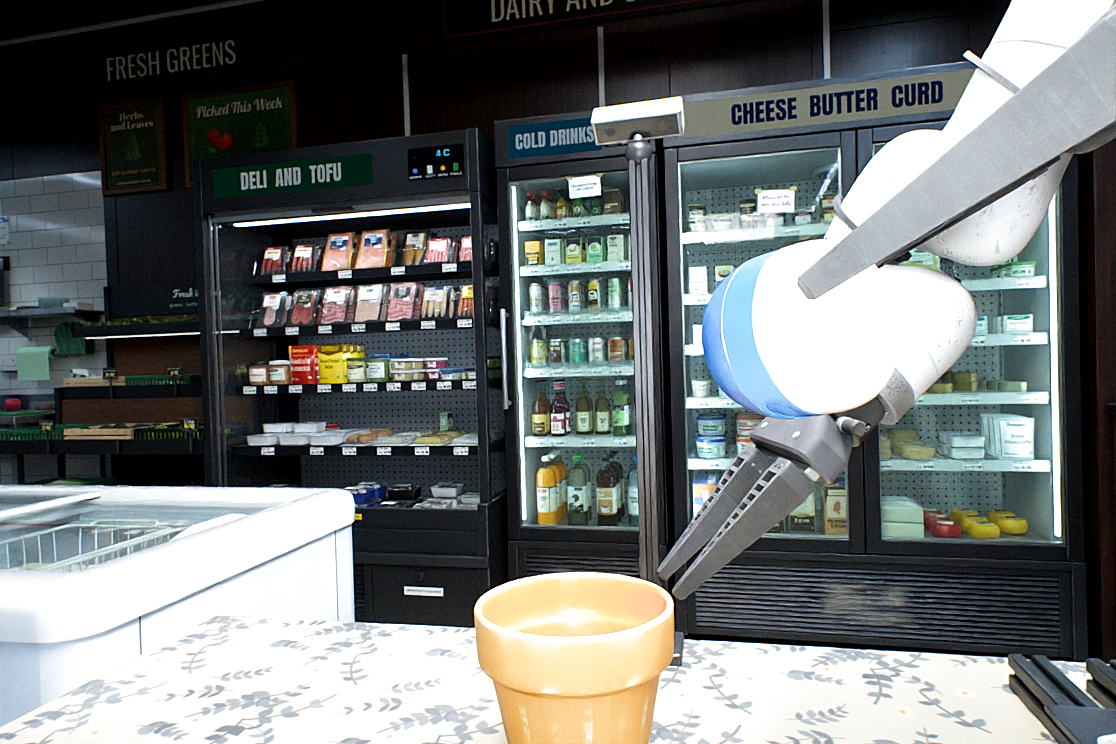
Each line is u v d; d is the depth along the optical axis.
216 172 2.948
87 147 4.014
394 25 3.563
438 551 2.731
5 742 0.601
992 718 0.588
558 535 2.751
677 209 2.575
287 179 2.872
